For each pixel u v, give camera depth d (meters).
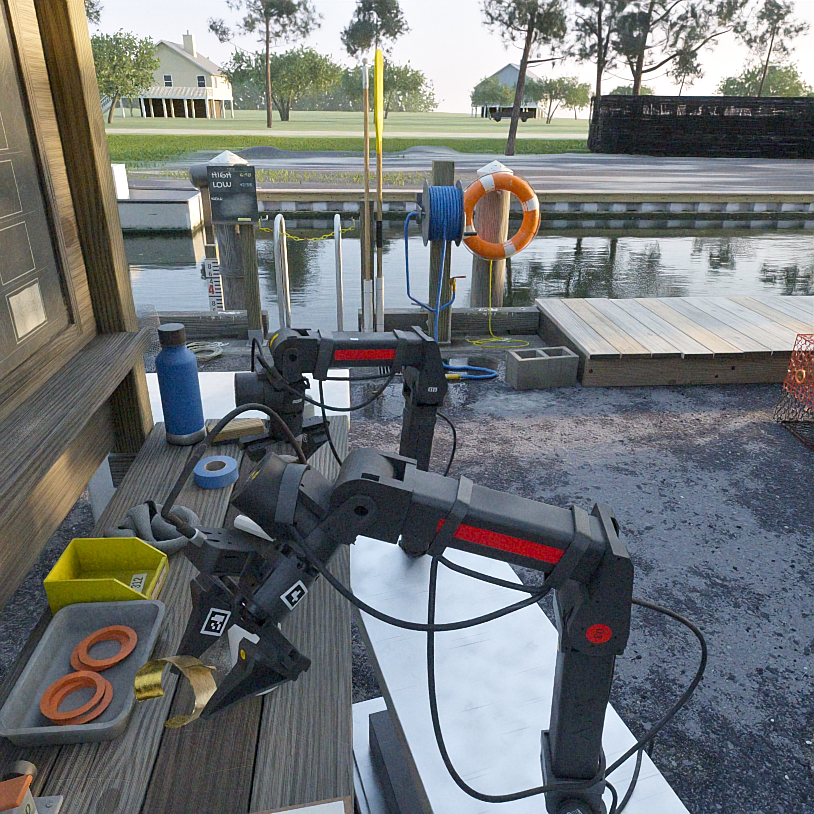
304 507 0.604
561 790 0.715
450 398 3.832
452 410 3.686
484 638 1.096
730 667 2.004
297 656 0.562
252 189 4.181
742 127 23.106
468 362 4.382
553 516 0.609
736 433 3.472
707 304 4.950
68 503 1.278
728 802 1.611
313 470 0.630
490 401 3.807
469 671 1.031
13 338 1.060
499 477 3.021
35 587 2.290
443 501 0.586
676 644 2.087
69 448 1.289
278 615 0.599
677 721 1.823
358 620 1.179
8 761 0.796
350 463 0.607
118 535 1.171
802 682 1.955
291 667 0.550
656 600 2.274
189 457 1.493
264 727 0.845
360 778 1.498
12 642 2.055
